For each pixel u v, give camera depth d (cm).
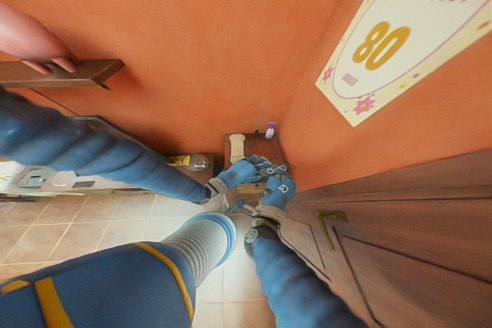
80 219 126.2
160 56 39.8
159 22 32.5
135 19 31.8
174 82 48.3
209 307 91.2
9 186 95.9
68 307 22.3
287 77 48.6
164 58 40.4
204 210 130.6
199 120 70.3
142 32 34.2
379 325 26.5
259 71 45.8
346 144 31.0
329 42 33.8
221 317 88.4
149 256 40.0
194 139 89.8
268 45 38.4
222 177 43.4
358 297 31.0
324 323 10.1
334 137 34.7
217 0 29.5
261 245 20.1
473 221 14.5
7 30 25.1
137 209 131.6
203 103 58.8
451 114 15.4
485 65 13.1
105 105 57.2
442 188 16.5
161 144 94.5
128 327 24.3
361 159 27.4
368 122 25.3
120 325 23.8
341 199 33.7
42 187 90.9
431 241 17.9
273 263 16.4
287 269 15.0
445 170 15.5
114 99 54.4
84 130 13.4
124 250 38.8
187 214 128.4
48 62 31.8
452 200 15.8
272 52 40.2
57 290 23.3
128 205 134.0
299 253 65.4
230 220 118.9
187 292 37.3
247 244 22.6
